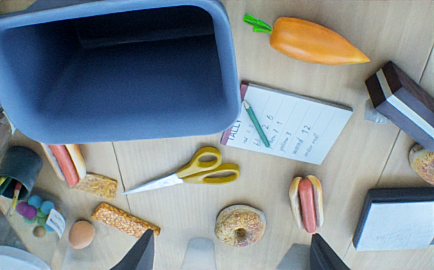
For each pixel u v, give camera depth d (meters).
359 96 0.490
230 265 0.795
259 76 0.476
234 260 0.780
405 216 0.607
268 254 0.759
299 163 0.578
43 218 0.675
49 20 0.288
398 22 0.418
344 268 0.132
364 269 0.794
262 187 0.619
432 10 0.405
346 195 0.626
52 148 0.524
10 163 0.548
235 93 0.322
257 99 0.491
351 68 0.462
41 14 0.276
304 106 0.496
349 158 0.567
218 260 0.782
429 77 0.465
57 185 0.639
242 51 0.453
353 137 0.538
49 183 0.636
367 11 0.412
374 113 0.456
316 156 0.557
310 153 0.553
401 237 0.649
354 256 0.757
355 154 0.561
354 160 0.569
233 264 0.791
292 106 0.497
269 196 0.634
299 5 0.411
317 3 0.409
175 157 0.579
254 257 0.769
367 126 0.524
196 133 0.352
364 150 0.555
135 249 0.141
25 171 0.553
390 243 0.662
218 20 0.282
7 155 0.561
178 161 0.585
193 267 0.807
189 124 0.353
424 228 0.629
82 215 0.695
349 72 0.466
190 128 0.353
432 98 0.479
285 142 0.540
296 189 0.566
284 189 0.620
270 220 0.679
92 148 0.574
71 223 0.715
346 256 0.758
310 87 0.484
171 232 0.718
